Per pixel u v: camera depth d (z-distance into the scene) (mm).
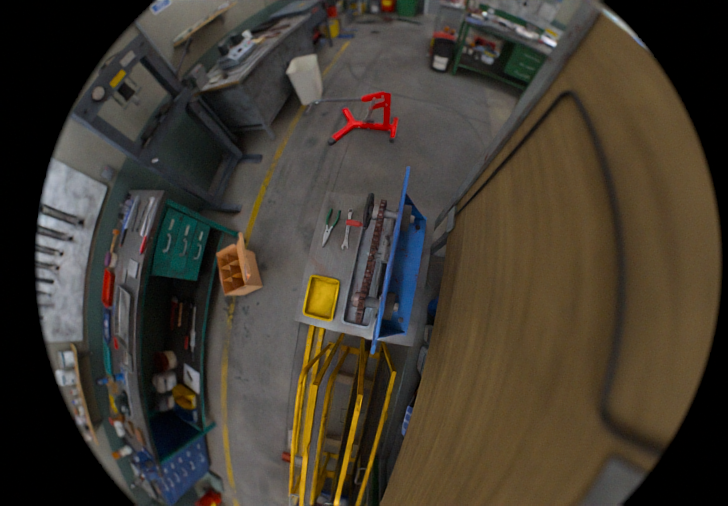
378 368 1330
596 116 111
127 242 728
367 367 1478
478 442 227
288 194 1710
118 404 445
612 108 86
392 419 1221
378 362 1395
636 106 56
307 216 1673
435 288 1370
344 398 1434
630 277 89
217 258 1359
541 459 110
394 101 1894
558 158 190
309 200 1697
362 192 1703
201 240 1228
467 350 383
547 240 214
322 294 797
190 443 923
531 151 254
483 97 1939
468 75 2023
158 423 939
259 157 1782
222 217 1689
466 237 533
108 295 626
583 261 149
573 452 81
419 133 1810
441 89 1944
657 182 58
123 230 710
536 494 85
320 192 1707
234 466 1248
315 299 794
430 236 834
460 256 557
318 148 1788
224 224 1676
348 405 1338
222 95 1175
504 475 141
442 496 227
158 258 849
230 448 1296
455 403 354
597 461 54
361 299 533
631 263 89
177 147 1160
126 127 578
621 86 63
